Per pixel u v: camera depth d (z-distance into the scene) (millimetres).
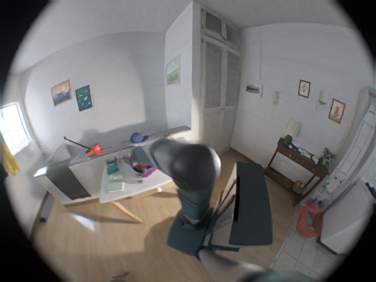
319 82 368
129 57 1147
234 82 1381
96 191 740
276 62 799
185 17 654
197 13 563
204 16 606
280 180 1001
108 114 1367
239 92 1587
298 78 620
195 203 169
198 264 364
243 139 1806
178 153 154
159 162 191
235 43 1108
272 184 1176
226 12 584
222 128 1661
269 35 637
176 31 921
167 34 1174
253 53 1032
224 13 614
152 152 194
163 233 676
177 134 1207
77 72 616
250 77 1288
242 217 125
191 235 301
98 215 585
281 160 1136
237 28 914
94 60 751
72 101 751
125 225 639
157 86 1747
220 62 1074
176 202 1087
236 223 117
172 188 1294
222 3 421
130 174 634
